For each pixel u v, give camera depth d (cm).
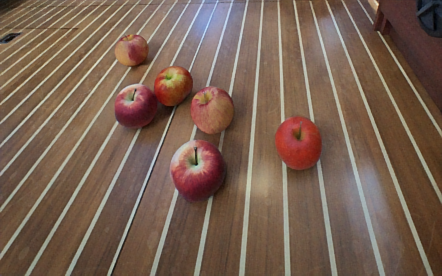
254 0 78.7
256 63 52.8
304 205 28.5
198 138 37.9
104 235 26.8
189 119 41.2
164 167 34.0
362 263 23.1
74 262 24.6
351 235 25.3
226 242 25.8
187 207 29.2
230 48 58.1
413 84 43.4
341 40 57.1
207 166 28.4
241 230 26.7
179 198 30.2
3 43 66.9
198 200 27.0
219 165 29.2
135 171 33.6
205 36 63.2
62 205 29.8
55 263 24.5
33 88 49.8
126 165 34.4
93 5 85.3
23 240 26.4
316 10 70.1
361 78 46.1
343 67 49.3
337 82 45.9
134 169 33.9
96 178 32.8
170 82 41.6
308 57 53.0
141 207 29.4
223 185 31.3
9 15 83.8
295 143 30.3
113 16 76.7
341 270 22.9
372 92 42.9
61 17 79.0
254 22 67.3
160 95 40.7
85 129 40.3
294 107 41.8
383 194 28.6
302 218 27.3
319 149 30.5
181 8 77.8
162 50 59.2
